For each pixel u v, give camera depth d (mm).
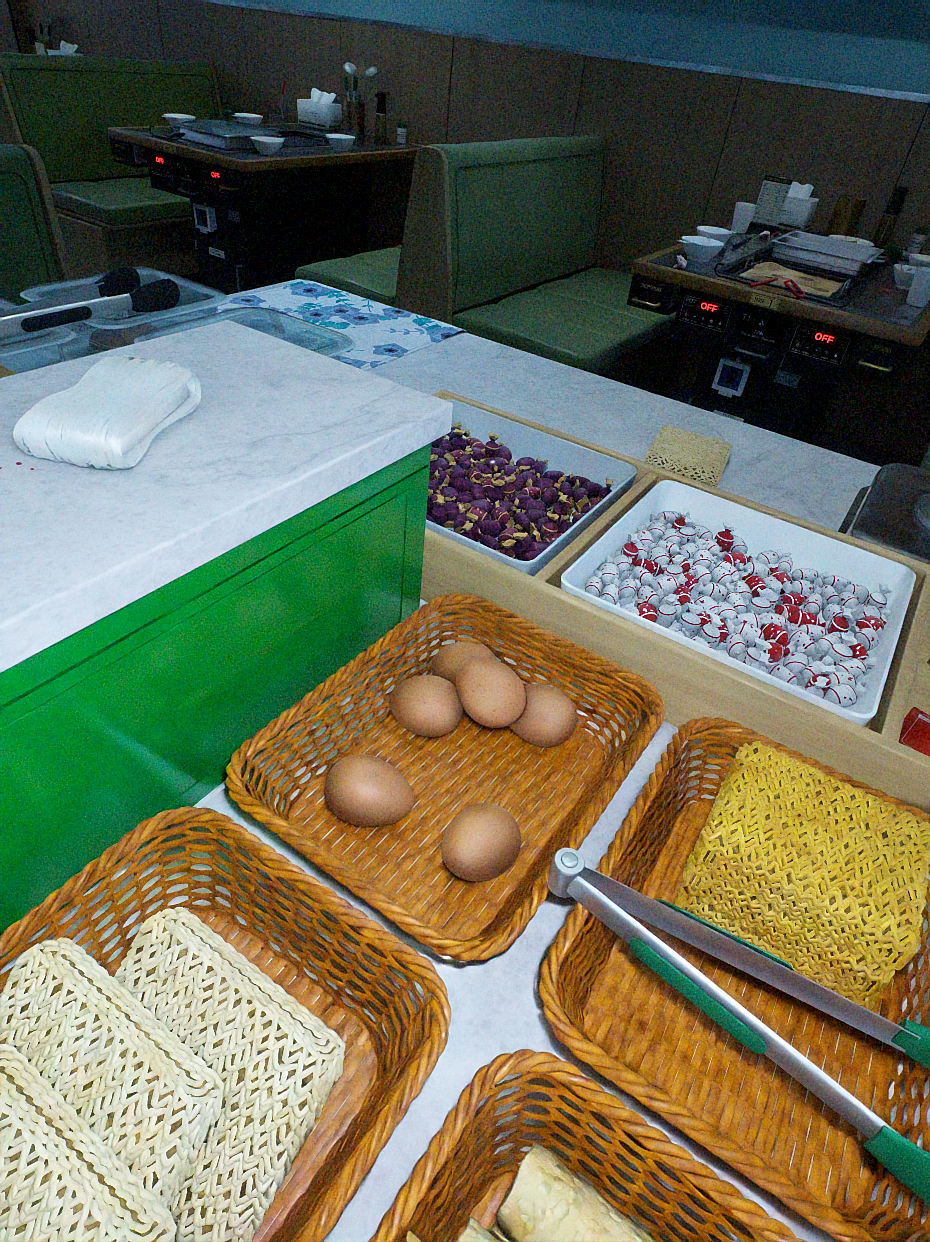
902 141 2588
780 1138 346
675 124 2945
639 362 2926
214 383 478
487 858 405
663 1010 389
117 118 3672
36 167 1824
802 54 2638
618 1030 377
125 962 320
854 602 635
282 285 1326
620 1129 303
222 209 3099
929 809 473
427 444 507
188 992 305
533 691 505
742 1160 293
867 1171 339
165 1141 266
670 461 866
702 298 2091
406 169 3687
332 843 444
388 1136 289
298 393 479
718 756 539
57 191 3416
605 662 521
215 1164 286
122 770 389
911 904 361
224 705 439
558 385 1083
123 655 355
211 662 412
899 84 2534
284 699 492
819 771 426
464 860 401
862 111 2608
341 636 520
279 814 446
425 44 3335
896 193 2575
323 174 3197
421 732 498
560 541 625
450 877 435
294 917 377
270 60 3811
